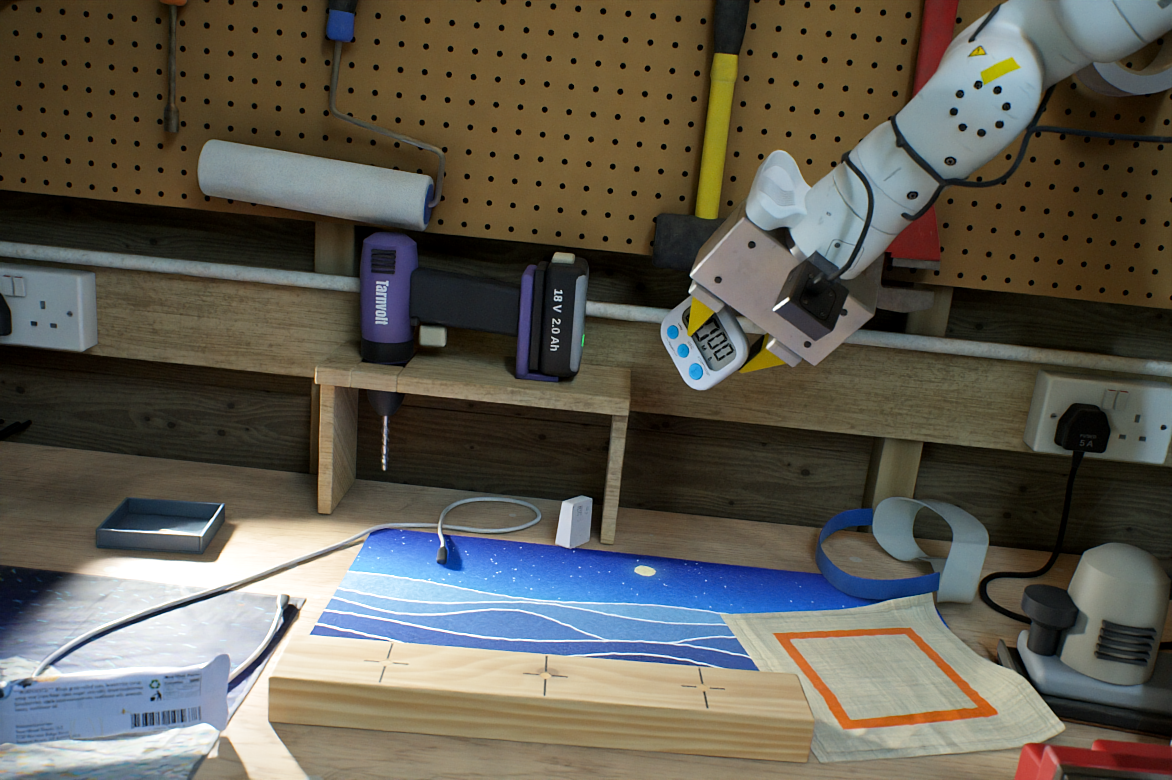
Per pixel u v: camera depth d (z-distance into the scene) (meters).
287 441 1.248
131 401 1.242
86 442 1.260
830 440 1.219
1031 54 0.671
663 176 1.076
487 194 1.089
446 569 0.996
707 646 0.903
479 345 1.146
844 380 1.140
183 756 0.698
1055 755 0.584
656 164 1.073
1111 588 0.826
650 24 1.035
